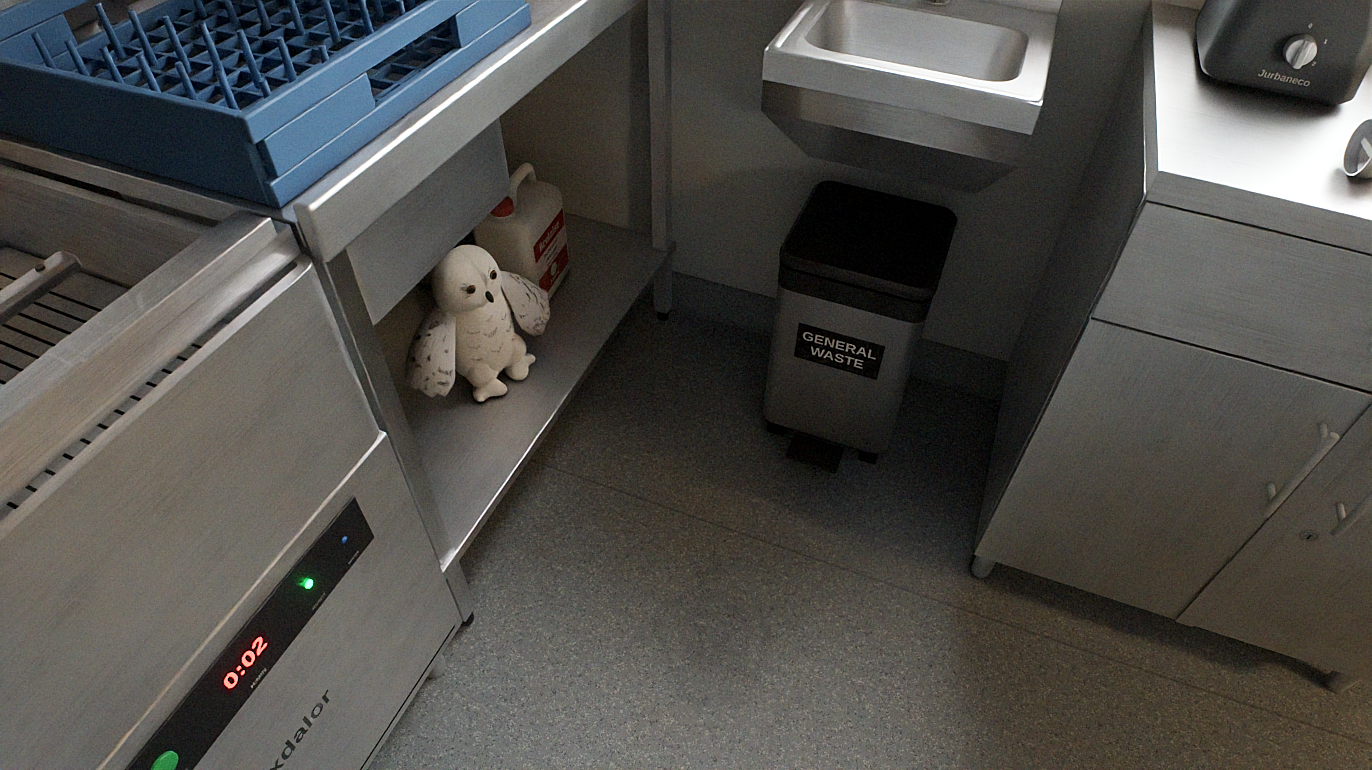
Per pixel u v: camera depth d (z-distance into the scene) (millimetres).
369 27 992
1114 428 1132
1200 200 876
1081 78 1360
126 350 639
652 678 1408
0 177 909
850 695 1392
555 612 1493
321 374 842
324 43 1030
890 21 1323
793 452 1704
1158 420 1094
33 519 580
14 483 581
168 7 1094
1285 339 943
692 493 1688
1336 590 1170
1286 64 973
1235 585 1244
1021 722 1360
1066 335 1156
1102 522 1264
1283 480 1078
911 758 1318
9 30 912
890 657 1441
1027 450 1224
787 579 1550
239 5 1121
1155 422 1098
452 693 1381
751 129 1676
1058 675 1419
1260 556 1185
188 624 758
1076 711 1373
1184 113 967
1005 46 1275
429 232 1121
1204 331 979
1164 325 995
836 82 1165
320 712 1010
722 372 1936
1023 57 1182
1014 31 1255
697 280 2014
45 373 628
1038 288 1645
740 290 1984
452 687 1389
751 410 1853
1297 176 872
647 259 1871
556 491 1685
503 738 1330
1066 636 1472
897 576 1557
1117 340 1036
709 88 1649
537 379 1597
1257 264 897
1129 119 1142
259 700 890
